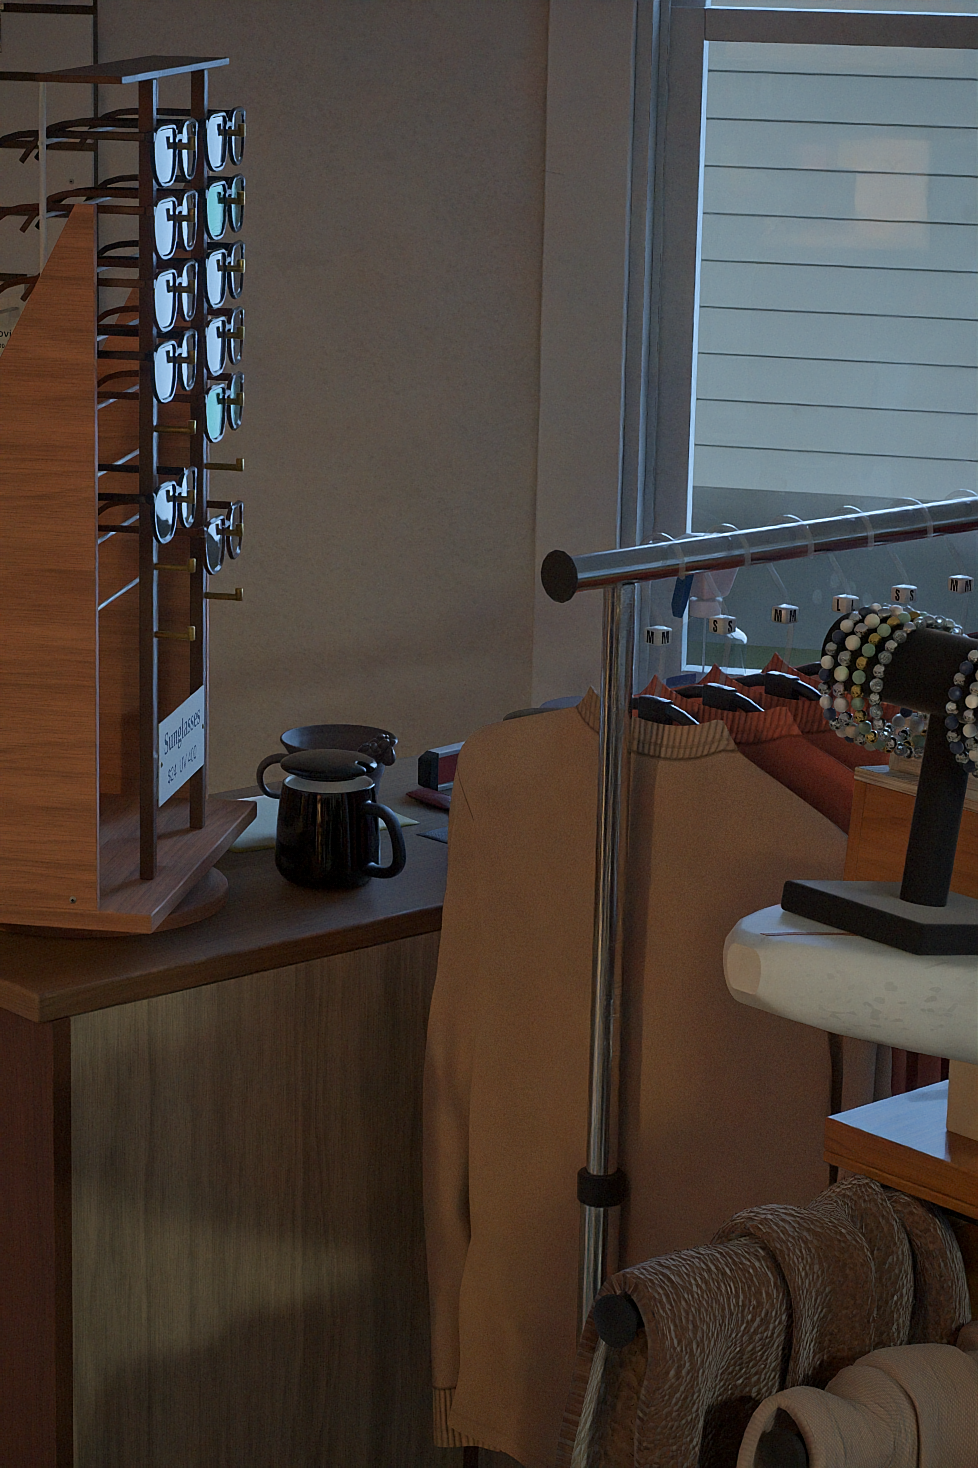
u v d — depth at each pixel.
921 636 1.723
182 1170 2.833
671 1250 2.704
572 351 3.864
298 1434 2.976
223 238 3.949
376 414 3.953
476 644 3.986
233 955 2.824
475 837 2.823
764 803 2.569
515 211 3.863
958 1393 1.949
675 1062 2.672
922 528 2.811
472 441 3.933
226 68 3.904
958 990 1.653
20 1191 2.784
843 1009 1.647
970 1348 2.013
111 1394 2.828
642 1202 2.724
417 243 3.897
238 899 2.968
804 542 2.720
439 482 3.953
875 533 2.774
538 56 3.818
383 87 3.866
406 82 3.859
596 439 3.880
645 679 3.990
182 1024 2.804
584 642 3.936
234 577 4.037
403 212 3.893
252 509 4.014
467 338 3.908
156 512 2.731
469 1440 2.964
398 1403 3.050
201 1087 2.830
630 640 2.615
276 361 3.967
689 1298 1.937
